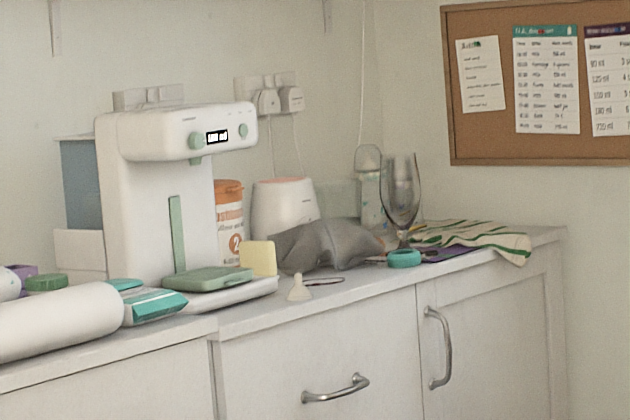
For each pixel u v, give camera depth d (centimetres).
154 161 228.4
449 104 300.3
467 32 295.2
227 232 251.1
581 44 278.4
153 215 228.5
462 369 261.6
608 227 281.8
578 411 292.3
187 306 218.7
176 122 216.8
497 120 293.6
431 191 308.7
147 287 227.8
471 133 298.2
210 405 204.8
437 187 307.5
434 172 307.5
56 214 247.4
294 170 293.6
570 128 282.6
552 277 282.8
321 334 230.5
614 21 272.9
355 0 307.0
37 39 243.3
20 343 180.4
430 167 308.0
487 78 293.6
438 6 300.6
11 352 179.8
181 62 269.0
